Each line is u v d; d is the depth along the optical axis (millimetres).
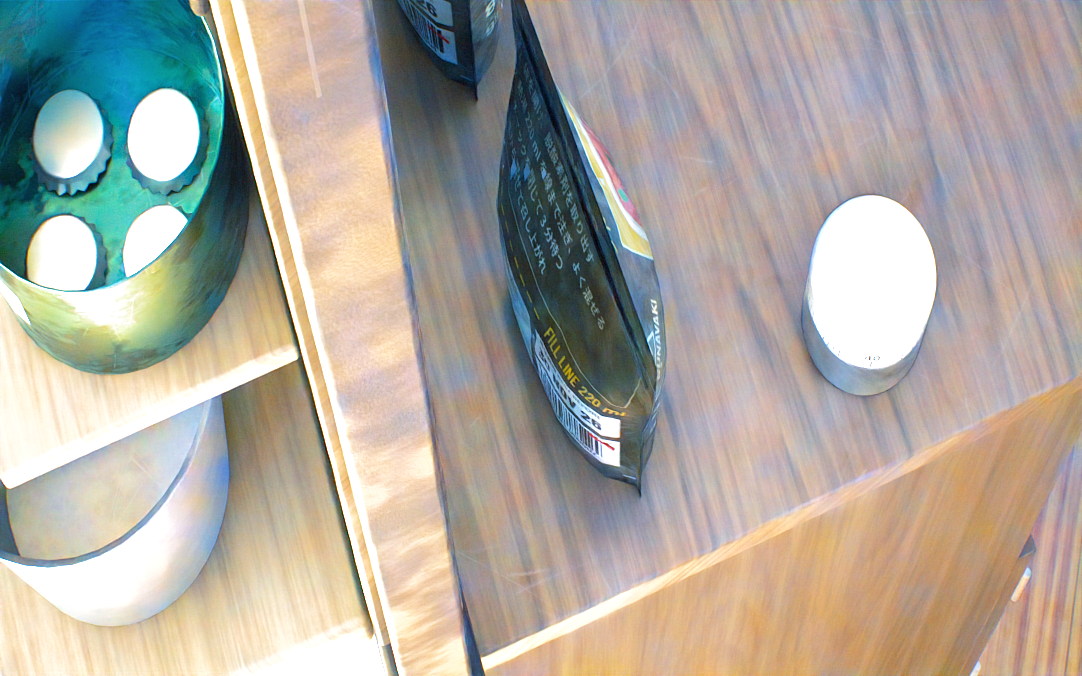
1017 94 1194
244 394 1035
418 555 841
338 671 1942
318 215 595
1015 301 1165
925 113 1192
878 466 1145
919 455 1149
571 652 1236
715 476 1145
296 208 587
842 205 1122
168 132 852
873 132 1190
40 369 841
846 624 1446
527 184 1074
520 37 1061
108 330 805
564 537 1139
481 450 1151
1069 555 1953
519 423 1155
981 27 1204
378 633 1028
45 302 788
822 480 1144
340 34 527
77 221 844
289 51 524
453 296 1172
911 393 1154
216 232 811
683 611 1260
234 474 1025
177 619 1009
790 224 1178
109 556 898
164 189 852
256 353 841
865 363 1116
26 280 779
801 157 1187
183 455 1025
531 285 1082
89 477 1023
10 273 780
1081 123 1189
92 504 1020
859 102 1195
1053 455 1320
